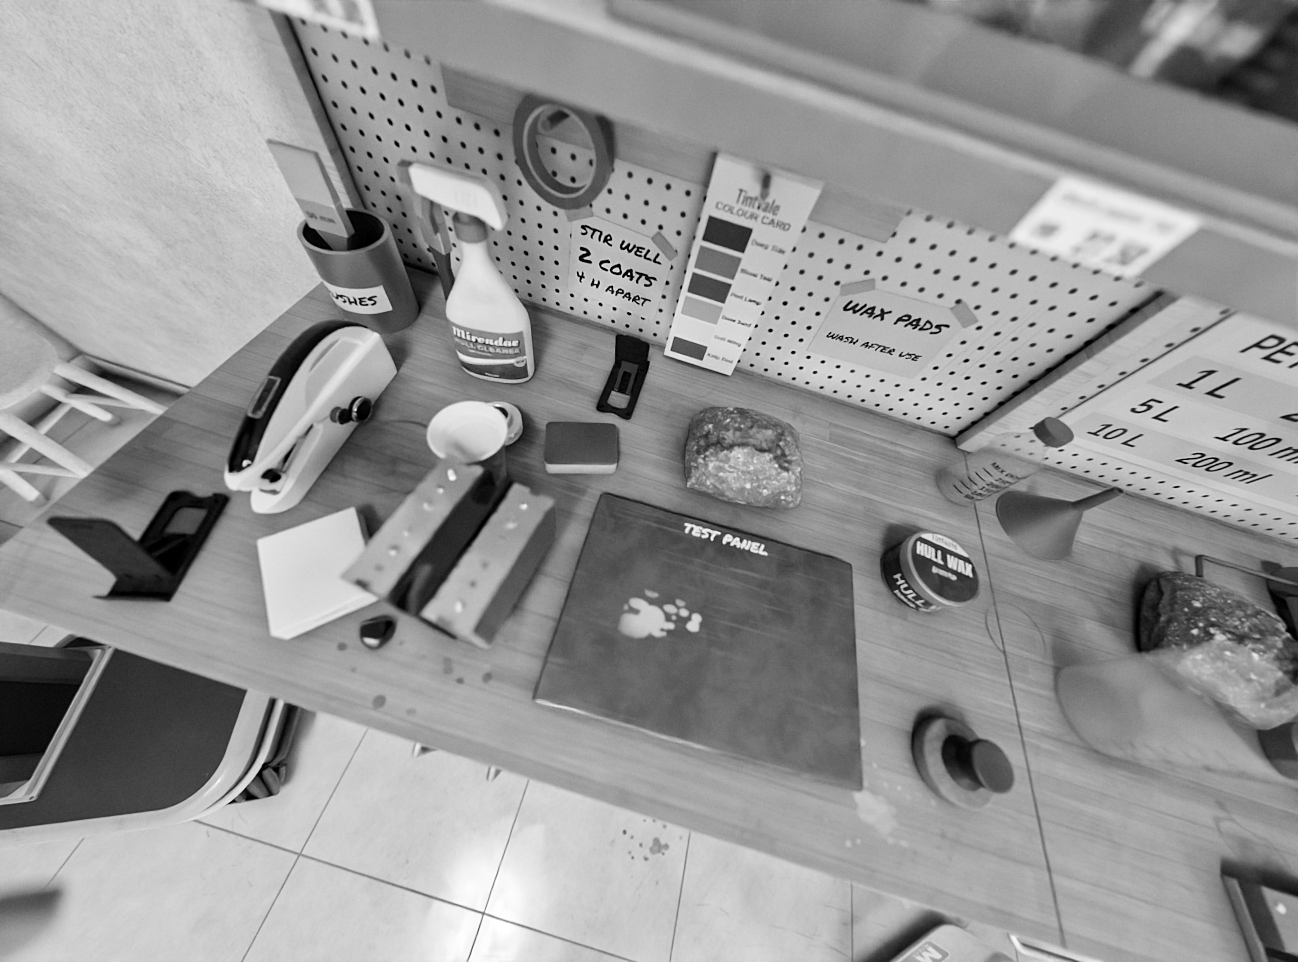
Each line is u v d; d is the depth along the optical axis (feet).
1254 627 1.622
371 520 1.557
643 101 0.718
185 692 2.843
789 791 1.328
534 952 3.028
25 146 2.380
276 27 1.480
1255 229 0.691
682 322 1.905
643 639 1.433
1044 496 2.012
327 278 1.768
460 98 1.528
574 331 2.255
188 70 1.787
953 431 2.284
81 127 2.172
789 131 0.699
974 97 0.663
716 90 0.681
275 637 1.319
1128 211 0.668
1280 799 1.566
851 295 1.812
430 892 3.099
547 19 0.666
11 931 0.432
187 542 1.413
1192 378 1.712
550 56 0.701
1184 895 1.356
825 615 1.584
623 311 2.205
